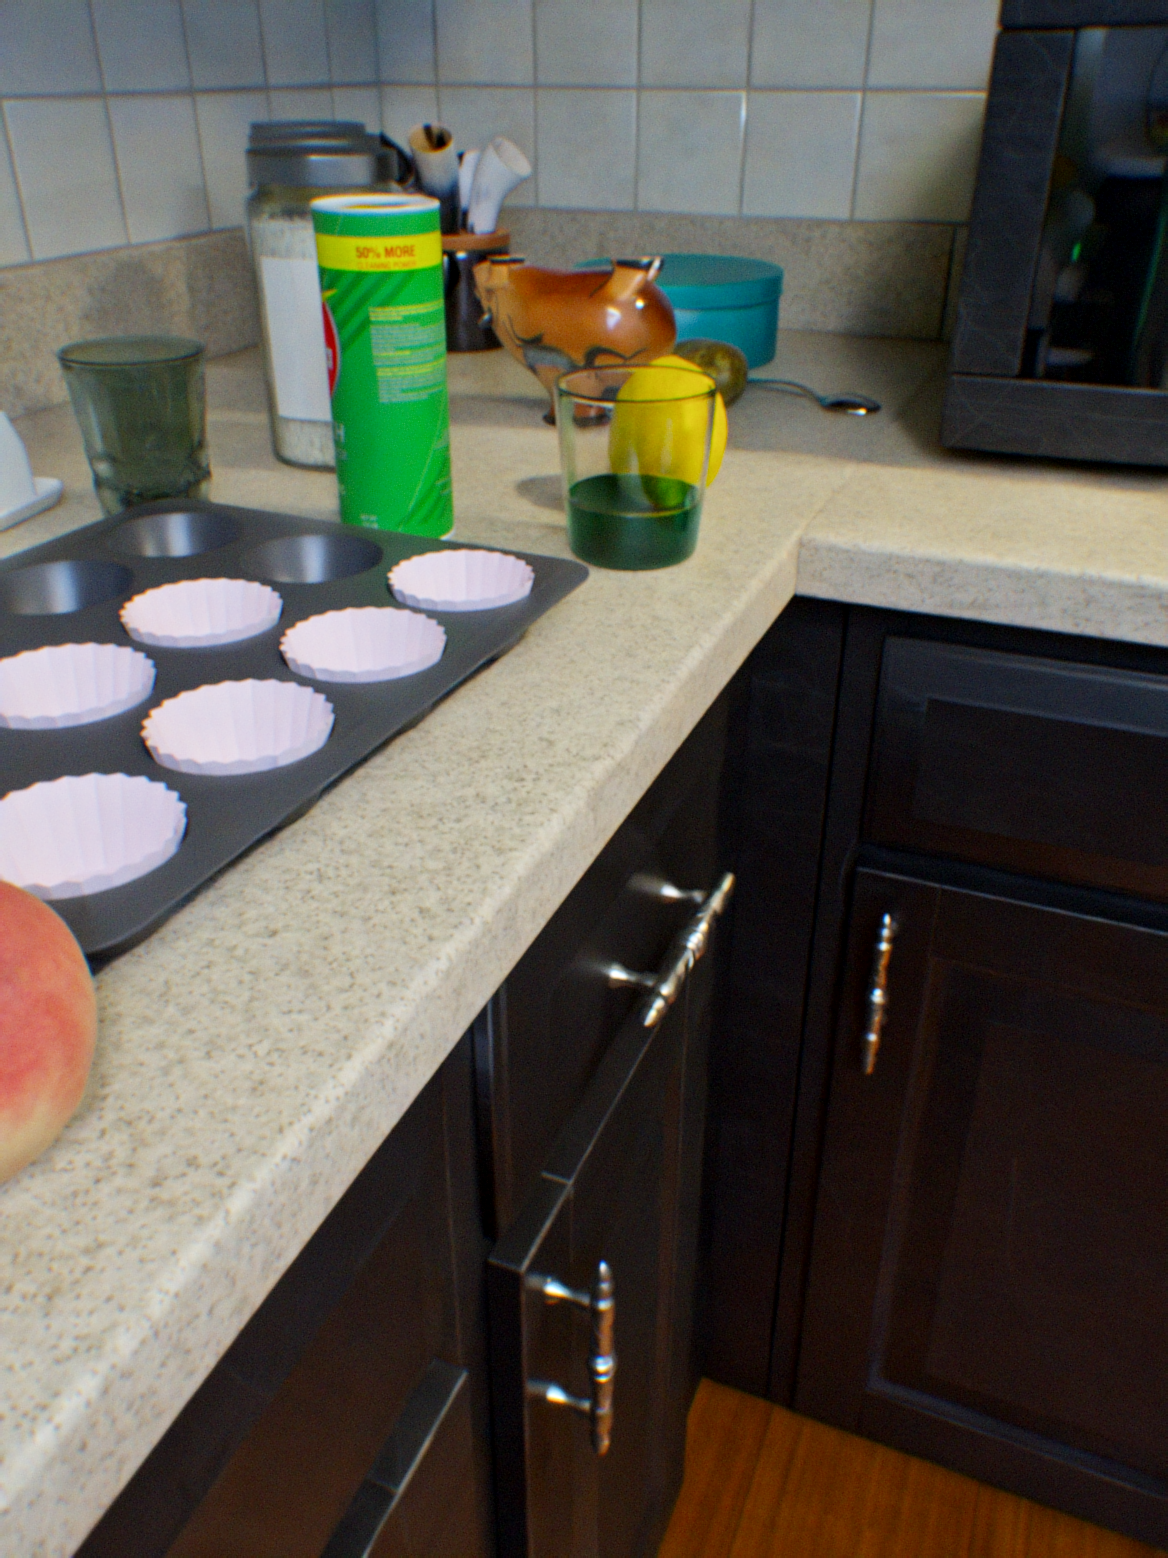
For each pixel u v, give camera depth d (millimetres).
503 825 484
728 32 1249
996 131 791
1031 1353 1012
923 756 823
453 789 508
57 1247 315
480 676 600
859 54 1216
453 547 659
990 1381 1041
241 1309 336
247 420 1008
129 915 379
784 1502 1211
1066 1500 1064
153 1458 348
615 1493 862
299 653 559
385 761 528
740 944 971
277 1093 360
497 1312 608
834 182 1270
